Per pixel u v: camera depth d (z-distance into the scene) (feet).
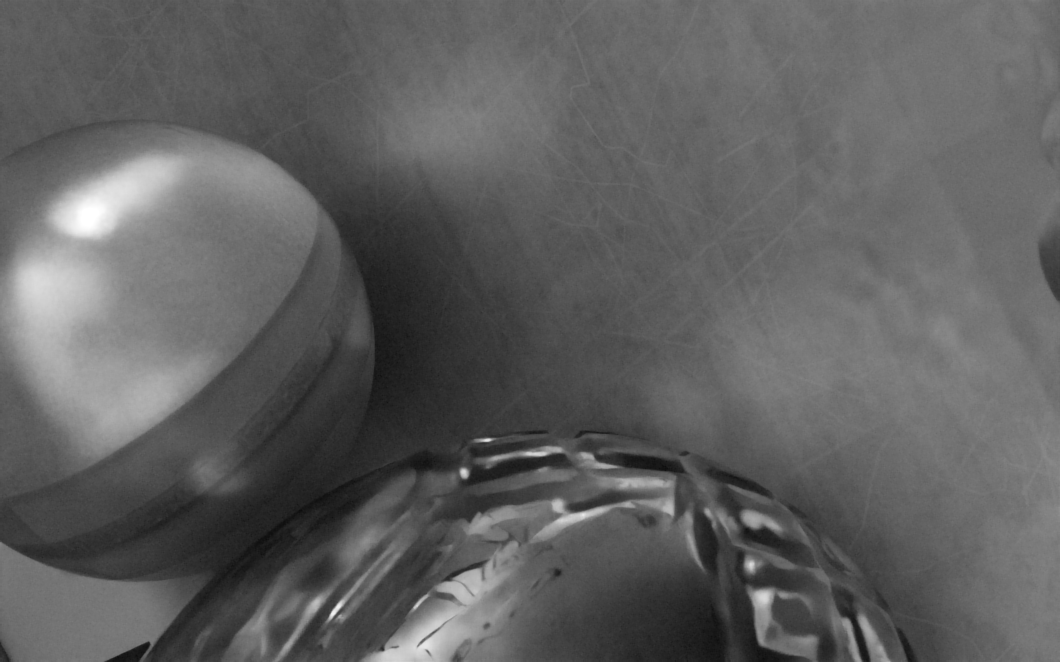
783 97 0.788
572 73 0.849
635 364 0.869
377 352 0.965
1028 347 0.750
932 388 0.782
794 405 0.824
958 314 0.764
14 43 1.072
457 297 0.923
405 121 0.914
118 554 0.776
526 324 0.902
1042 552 0.771
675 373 0.857
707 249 0.830
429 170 0.913
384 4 0.904
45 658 1.080
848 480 0.817
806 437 0.824
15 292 0.730
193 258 0.744
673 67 0.817
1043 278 0.740
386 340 0.959
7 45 1.076
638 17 0.821
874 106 0.763
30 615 1.078
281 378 0.764
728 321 0.833
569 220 0.871
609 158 0.849
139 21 1.007
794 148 0.792
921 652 0.817
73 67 1.048
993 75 0.730
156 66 1.008
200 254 0.747
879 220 0.776
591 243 0.867
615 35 0.830
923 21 0.743
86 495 0.743
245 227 0.768
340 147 0.944
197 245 0.748
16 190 0.761
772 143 0.797
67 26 1.042
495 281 0.906
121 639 1.033
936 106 0.747
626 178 0.846
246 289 0.754
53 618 1.066
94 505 0.747
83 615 1.048
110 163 0.767
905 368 0.787
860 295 0.791
